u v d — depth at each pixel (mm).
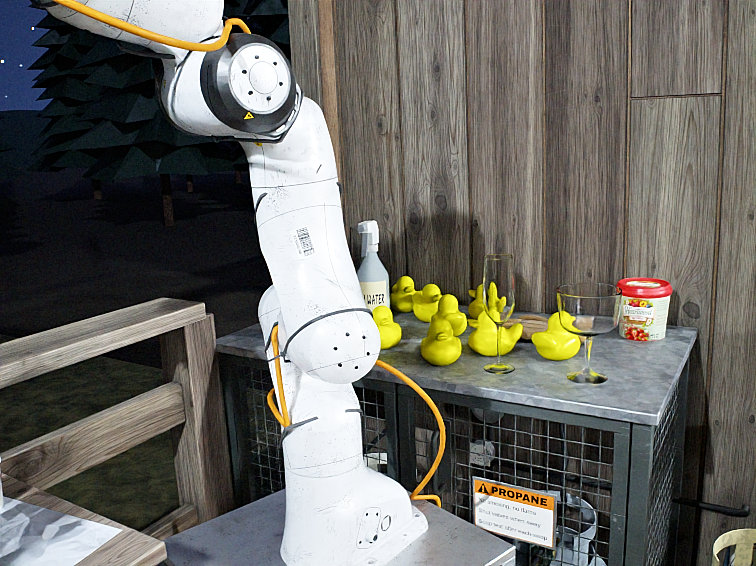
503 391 1162
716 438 1484
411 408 1303
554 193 1571
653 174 1448
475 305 1570
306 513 904
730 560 1396
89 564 807
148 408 1398
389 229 1828
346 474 902
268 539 995
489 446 1683
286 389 909
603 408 1073
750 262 1379
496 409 1195
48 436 1220
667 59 1388
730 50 1320
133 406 1364
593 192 1524
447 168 1701
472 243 1708
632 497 1097
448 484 1282
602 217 1524
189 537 1007
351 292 827
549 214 1588
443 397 1249
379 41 1731
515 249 1650
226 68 682
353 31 1764
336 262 834
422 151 1727
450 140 1681
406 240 1807
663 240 1464
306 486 896
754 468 1453
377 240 1609
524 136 1581
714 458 1495
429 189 1739
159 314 1359
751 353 1412
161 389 1440
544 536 1190
